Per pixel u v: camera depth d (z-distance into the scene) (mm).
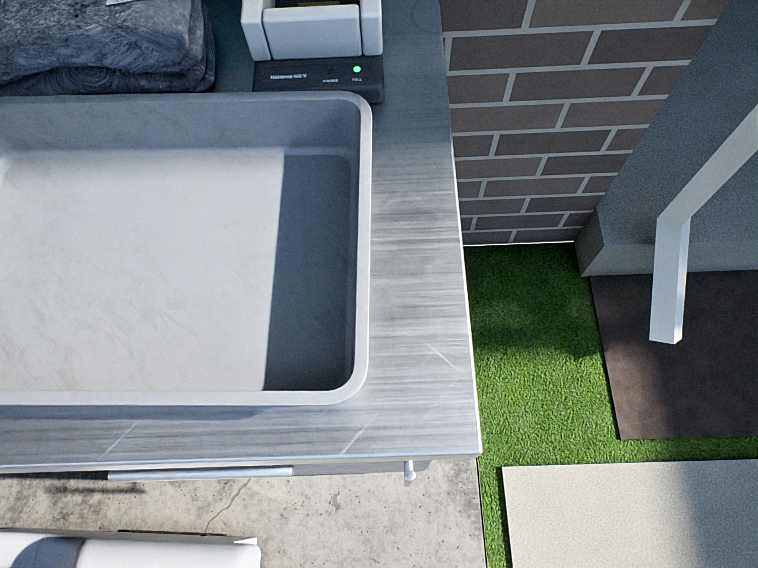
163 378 404
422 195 462
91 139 473
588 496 1152
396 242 445
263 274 435
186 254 444
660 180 1258
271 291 429
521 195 1184
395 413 392
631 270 1328
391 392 398
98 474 1211
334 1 518
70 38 462
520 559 1110
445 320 418
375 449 382
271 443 386
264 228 451
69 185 474
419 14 543
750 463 1166
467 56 818
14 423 398
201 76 498
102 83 489
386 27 538
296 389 398
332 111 441
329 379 400
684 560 1100
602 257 1254
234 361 408
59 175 479
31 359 414
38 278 440
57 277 440
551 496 1154
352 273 430
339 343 410
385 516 1158
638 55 825
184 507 1178
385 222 453
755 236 1195
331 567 1123
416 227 450
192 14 492
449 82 866
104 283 436
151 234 452
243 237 448
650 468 1169
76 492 1198
